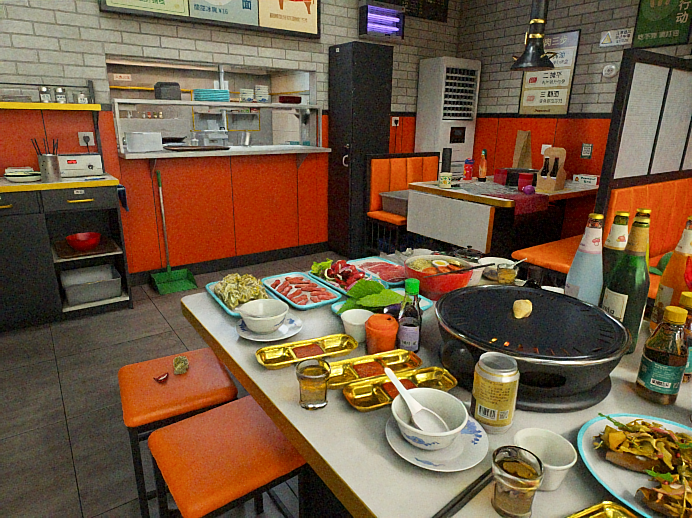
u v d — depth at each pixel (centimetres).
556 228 353.3
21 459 165.9
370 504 57.1
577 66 367.4
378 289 119.8
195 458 106.4
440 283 116.4
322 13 368.0
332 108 386.0
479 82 443.6
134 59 647.1
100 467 162.7
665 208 265.0
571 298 95.5
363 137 378.3
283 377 84.8
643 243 89.0
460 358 77.9
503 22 414.7
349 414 74.4
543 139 401.1
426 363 90.3
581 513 53.7
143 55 302.4
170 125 712.4
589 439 66.1
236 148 359.7
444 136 434.5
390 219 369.8
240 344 96.9
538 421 73.3
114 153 307.0
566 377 72.1
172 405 127.6
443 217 313.5
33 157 281.8
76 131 291.3
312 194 405.8
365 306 111.9
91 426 184.1
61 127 286.2
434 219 320.8
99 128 298.2
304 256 414.7
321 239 424.0
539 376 76.5
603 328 82.5
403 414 69.4
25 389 208.2
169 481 102.0
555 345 75.8
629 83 212.6
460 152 452.9
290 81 743.4
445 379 82.7
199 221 352.6
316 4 355.4
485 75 439.2
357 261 149.6
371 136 382.8
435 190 322.3
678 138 265.1
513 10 404.9
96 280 313.0
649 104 233.9
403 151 454.7
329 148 376.2
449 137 438.7
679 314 74.0
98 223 309.8
